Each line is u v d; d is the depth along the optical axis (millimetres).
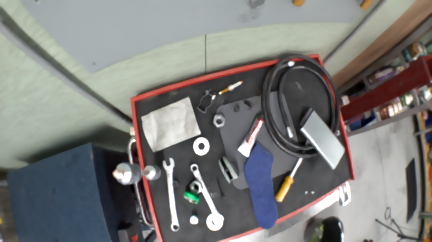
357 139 1529
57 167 525
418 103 578
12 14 115
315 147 454
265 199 466
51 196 499
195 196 439
